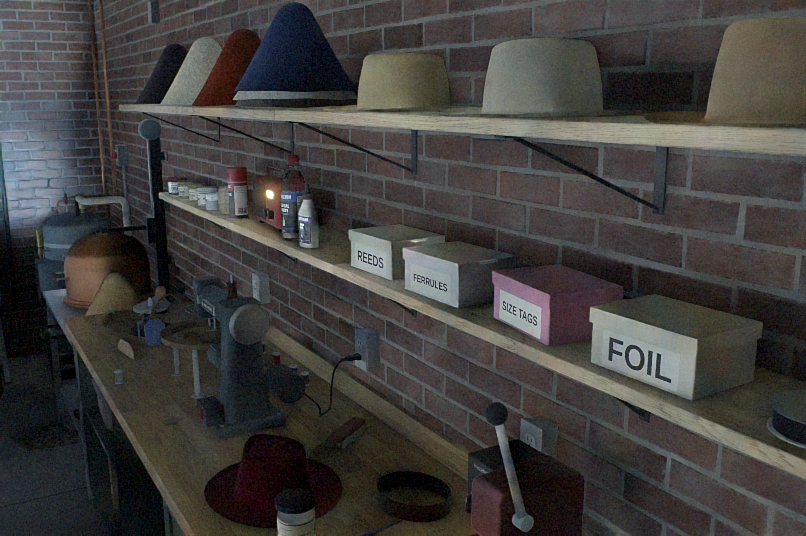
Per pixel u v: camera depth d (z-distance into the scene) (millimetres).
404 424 2173
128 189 5096
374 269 1834
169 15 3819
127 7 4582
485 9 1692
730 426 987
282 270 2890
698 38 1231
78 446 4173
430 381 2060
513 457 1414
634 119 1012
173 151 4029
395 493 1869
